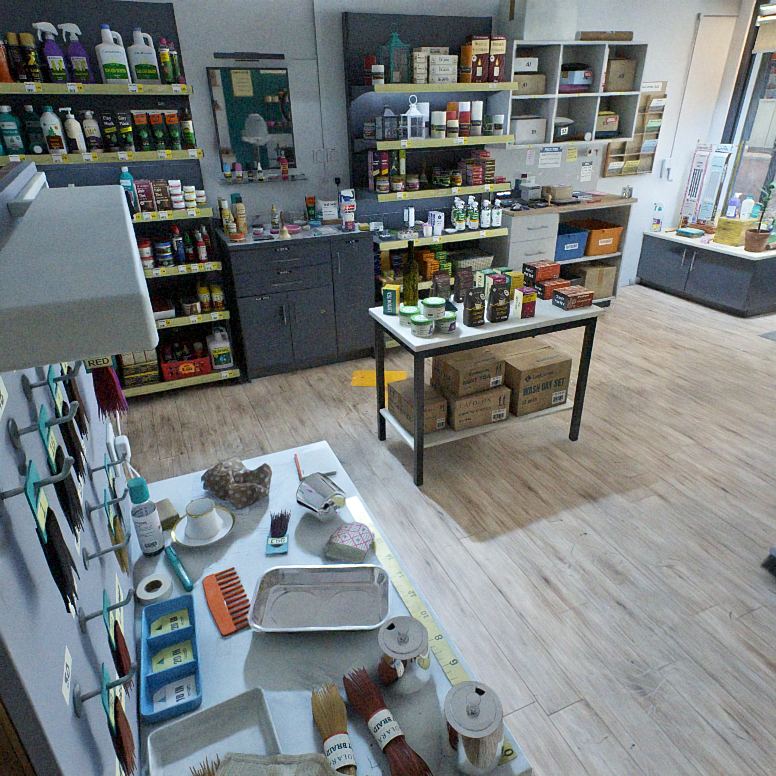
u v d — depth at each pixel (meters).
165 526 1.203
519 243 4.211
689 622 2.015
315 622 0.973
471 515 2.526
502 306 2.552
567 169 4.646
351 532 1.186
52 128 2.817
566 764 1.602
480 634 1.975
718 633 1.976
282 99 3.574
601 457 2.913
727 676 1.835
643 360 3.949
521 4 3.694
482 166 3.841
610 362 3.928
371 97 3.698
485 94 3.999
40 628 0.467
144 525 1.098
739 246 4.669
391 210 4.068
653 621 2.019
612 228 4.558
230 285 3.585
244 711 0.849
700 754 1.627
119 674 0.637
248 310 3.501
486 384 2.775
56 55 2.771
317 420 3.285
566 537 2.396
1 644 0.387
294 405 3.449
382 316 2.671
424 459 2.917
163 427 3.241
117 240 0.487
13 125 2.784
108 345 0.360
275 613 0.990
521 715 1.723
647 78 4.620
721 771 1.588
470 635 1.972
